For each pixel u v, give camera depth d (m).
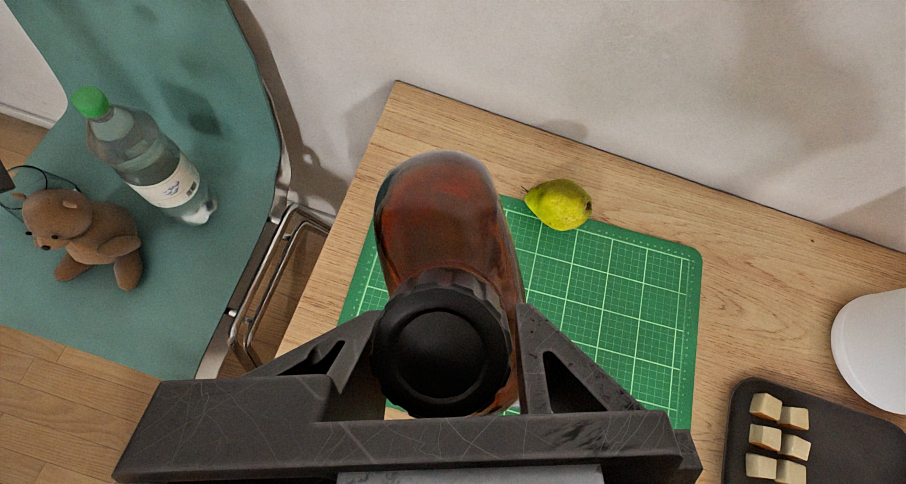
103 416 1.221
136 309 0.798
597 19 0.506
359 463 0.073
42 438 1.191
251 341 0.922
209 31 0.653
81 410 1.220
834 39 0.447
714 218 0.695
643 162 0.710
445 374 0.103
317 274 0.602
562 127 0.693
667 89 0.566
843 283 0.686
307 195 1.310
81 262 0.755
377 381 0.120
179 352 0.784
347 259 0.612
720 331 0.641
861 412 0.609
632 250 0.660
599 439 0.073
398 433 0.076
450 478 0.073
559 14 0.515
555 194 0.598
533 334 0.120
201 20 0.641
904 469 0.601
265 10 0.657
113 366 1.260
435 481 0.072
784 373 0.633
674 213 0.690
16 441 1.182
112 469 1.187
